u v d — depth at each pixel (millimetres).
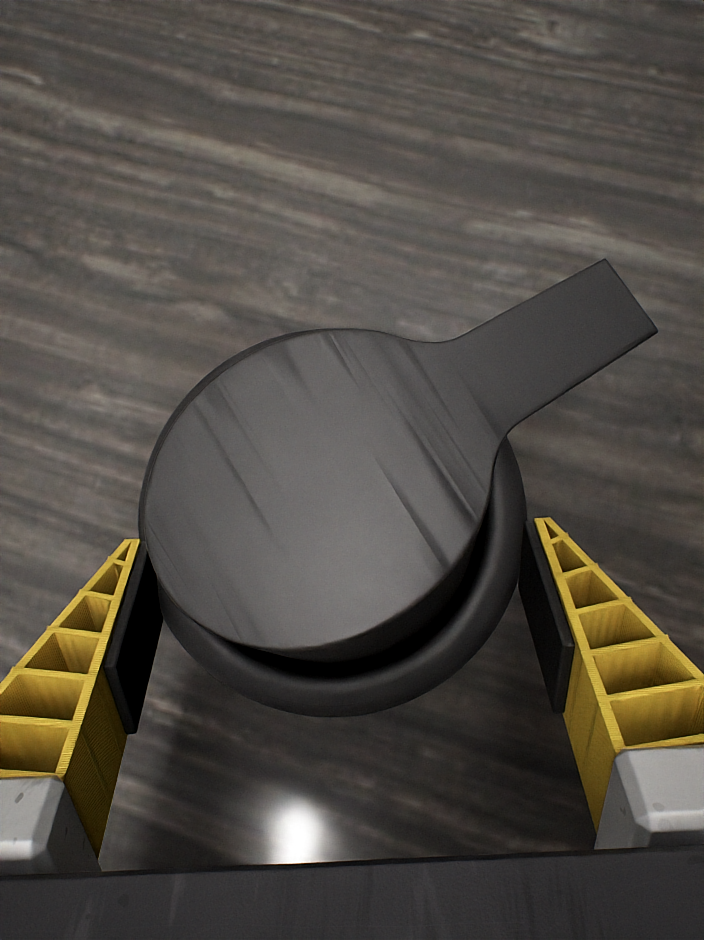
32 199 290
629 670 128
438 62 290
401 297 277
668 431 265
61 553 270
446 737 254
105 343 280
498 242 279
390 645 150
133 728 138
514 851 248
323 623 119
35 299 284
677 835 99
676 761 104
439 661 152
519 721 254
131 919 86
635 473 264
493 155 284
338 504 121
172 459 125
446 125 286
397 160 285
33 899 88
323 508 121
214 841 253
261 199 286
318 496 122
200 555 122
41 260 286
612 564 260
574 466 265
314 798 253
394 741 255
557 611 134
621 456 265
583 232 278
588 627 134
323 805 253
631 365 270
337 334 126
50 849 102
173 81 295
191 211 286
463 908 85
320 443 123
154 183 289
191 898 87
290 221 284
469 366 126
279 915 85
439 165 284
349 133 288
